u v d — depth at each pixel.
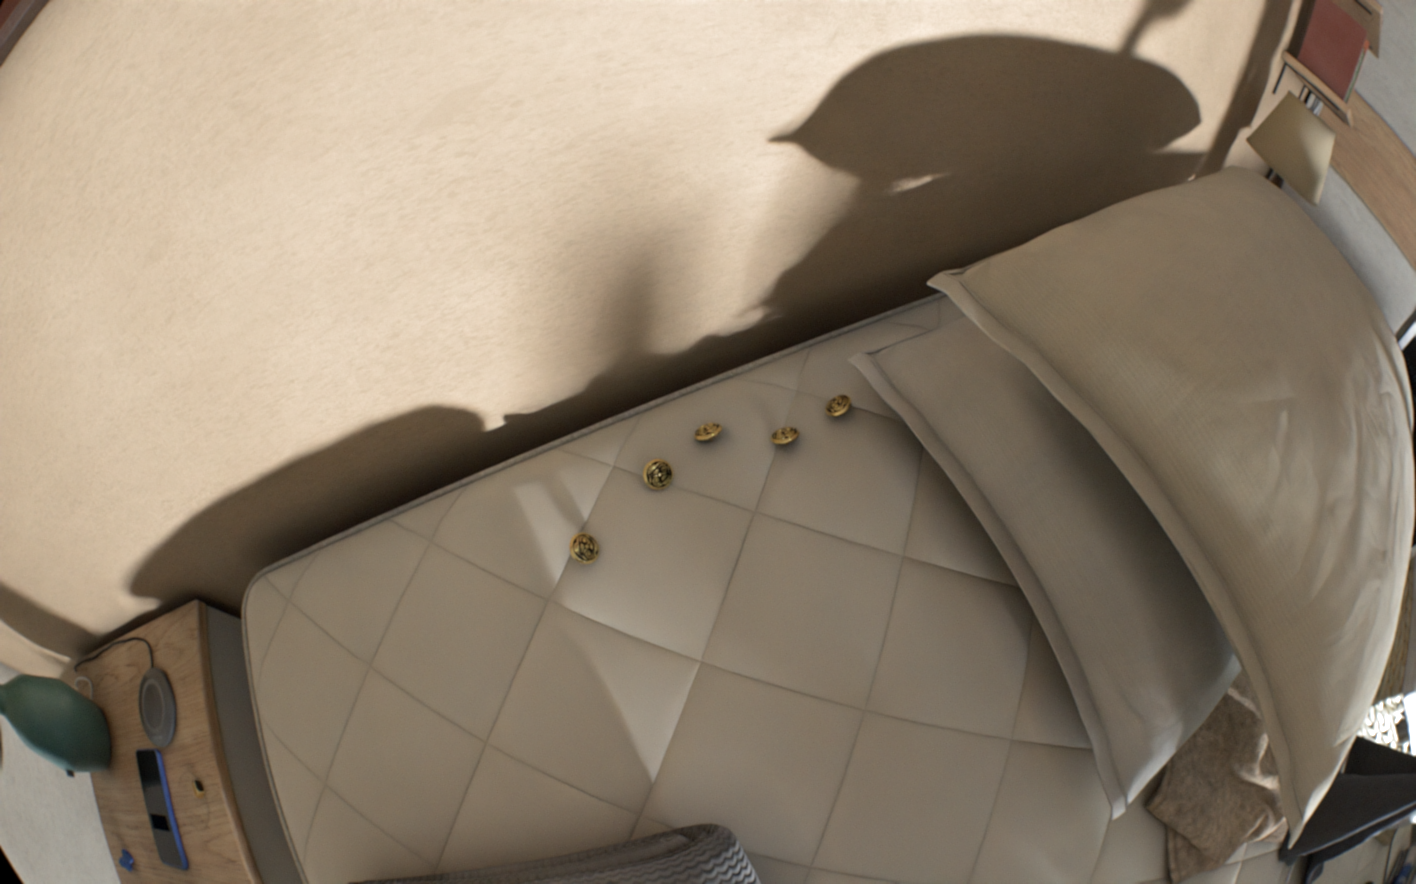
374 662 0.314
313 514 0.390
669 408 0.438
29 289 0.084
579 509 0.385
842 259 0.461
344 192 0.213
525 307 0.346
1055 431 0.289
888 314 0.500
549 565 0.361
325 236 0.225
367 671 0.309
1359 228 0.628
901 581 0.352
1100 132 0.449
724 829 0.235
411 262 0.272
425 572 0.355
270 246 0.207
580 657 0.326
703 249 0.380
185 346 0.206
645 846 0.225
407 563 0.358
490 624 0.336
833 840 0.258
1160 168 0.581
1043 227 0.573
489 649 0.326
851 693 0.312
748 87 0.279
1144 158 0.536
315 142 0.182
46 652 0.208
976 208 0.481
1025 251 0.234
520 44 0.201
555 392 0.433
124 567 0.269
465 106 0.215
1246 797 0.194
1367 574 0.096
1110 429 0.200
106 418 0.184
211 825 0.219
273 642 0.311
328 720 0.284
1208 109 0.489
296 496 0.362
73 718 0.160
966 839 0.248
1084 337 0.206
